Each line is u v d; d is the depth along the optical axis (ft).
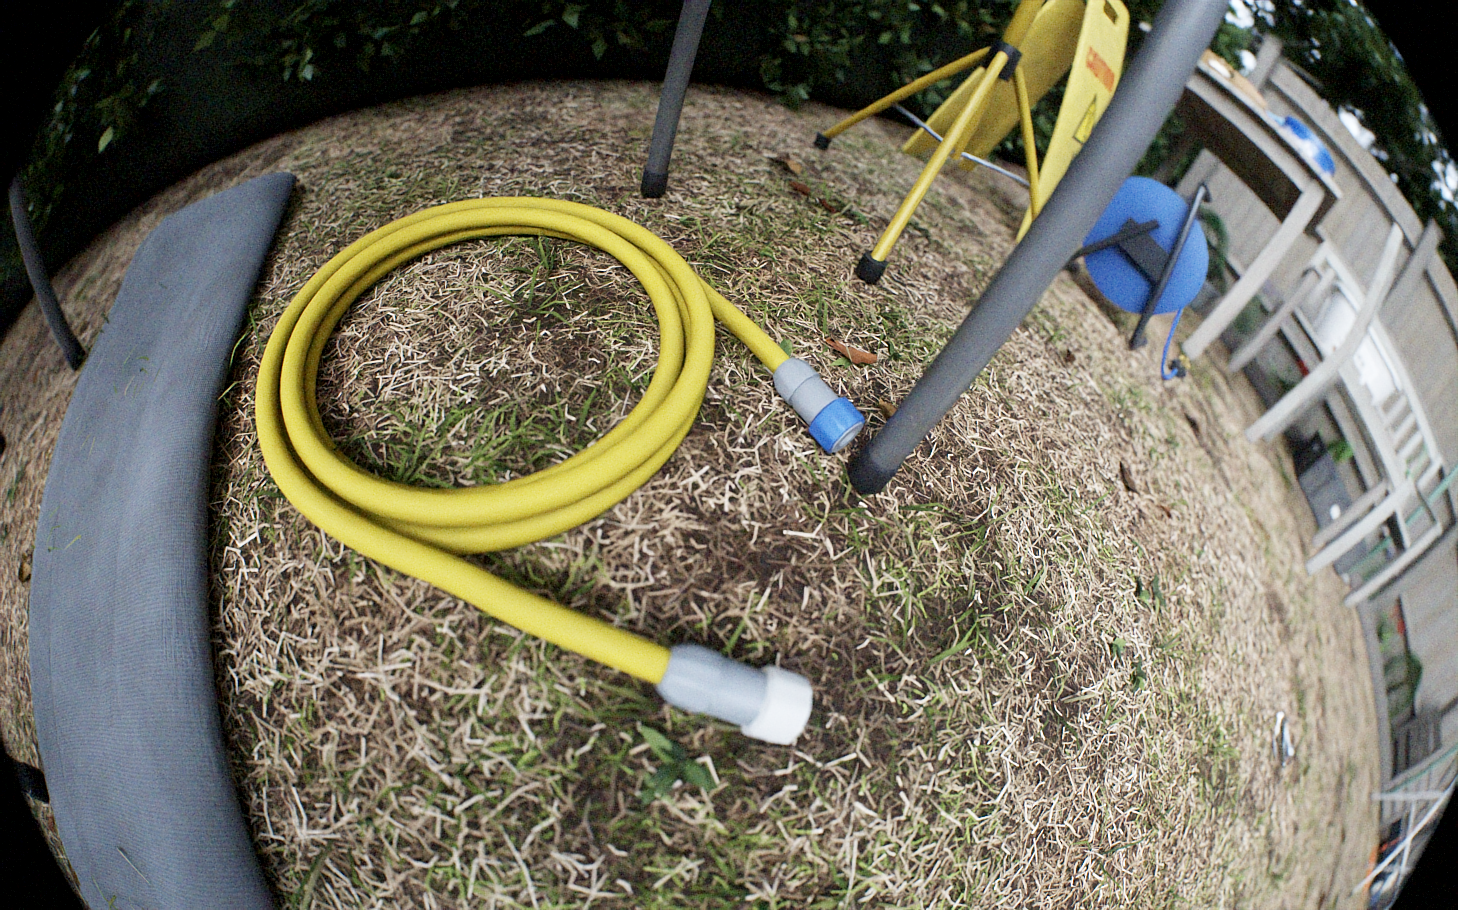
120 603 0.351
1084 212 0.480
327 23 0.976
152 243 0.696
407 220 1.032
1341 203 2.466
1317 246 3.417
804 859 0.630
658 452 0.913
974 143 2.971
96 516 0.384
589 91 2.202
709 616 0.834
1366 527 1.441
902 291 1.656
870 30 2.594
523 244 1.240
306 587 0.630
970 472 1.213
